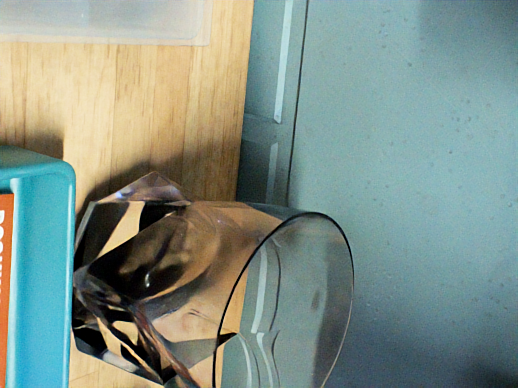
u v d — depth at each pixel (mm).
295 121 404
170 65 365
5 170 268
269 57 408
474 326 357
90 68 330
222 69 393
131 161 359
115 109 345
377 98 373
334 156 391
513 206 340
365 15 372
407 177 369
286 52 404
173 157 379
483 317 354
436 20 352
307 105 397
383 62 369
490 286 350
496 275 348
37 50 308
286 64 405
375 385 391
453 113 352
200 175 396
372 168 379
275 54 406
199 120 388
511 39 333
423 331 372
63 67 319
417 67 360
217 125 399
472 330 358
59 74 319
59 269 299
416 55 359
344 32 380
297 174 405
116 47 338
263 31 408
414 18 358
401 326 379
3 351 312
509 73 335
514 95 335
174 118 374
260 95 414
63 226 294
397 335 381
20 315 317
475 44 342
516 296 344
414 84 361
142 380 395
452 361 365
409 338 377
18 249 311
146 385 398
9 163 274
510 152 338
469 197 352
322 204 398
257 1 409
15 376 323
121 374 382
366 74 375
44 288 306
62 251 297
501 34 335
